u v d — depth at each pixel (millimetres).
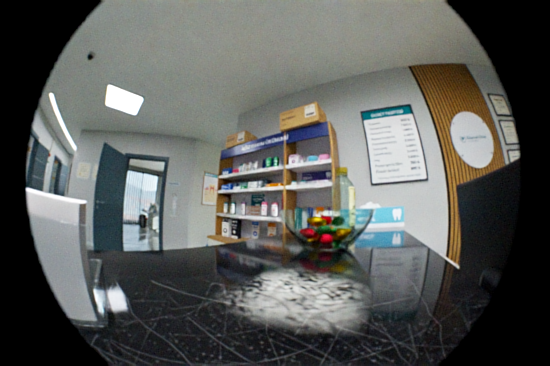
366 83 1369
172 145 3000
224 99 2019
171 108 2084
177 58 1206
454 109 801
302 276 131
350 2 651
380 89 1277
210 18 842
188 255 168
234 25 948
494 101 435
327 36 1030
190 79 1556
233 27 968
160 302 64
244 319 66
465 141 734
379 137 1250
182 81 1565
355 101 1426
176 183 2934
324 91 1647
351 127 1425
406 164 1084
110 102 1518
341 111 1504
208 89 1782
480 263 66
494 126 489
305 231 241
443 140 889
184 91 1754
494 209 56
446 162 860
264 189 1563
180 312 61
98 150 2211
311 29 981
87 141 2068
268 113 2072
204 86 1716
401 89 1146
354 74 1440
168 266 122
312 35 1043
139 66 1148
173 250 176
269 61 1391
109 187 1922
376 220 447
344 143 1448
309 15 845
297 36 1071
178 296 77
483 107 565
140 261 114
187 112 2252
